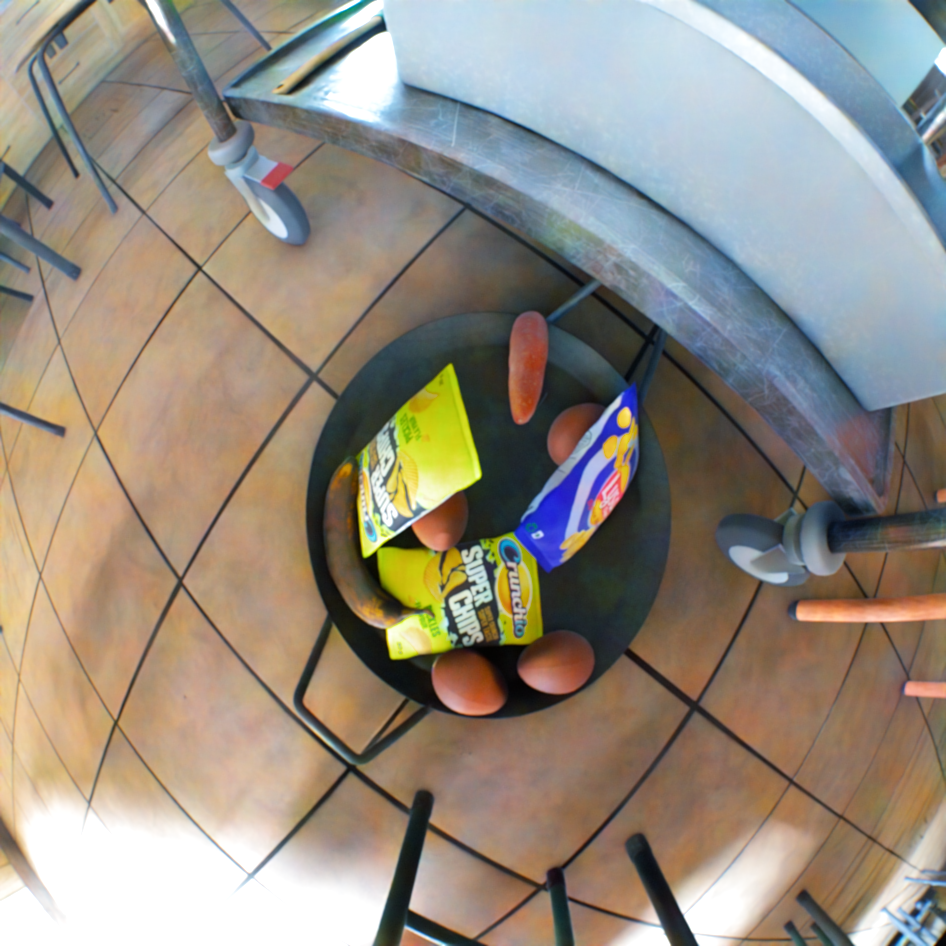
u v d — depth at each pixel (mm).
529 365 323
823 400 191
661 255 205
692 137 150
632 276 206
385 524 329
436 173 230
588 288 357
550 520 293
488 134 222
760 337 197
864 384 174
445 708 340
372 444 366
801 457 208
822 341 187
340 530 361
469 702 308
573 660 317
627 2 99
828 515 218
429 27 170
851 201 100
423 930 183
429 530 330
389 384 420
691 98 129
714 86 113
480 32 160
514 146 219
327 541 362
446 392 315
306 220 396
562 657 320
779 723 349
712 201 178
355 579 350
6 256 400
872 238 103
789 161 116
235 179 334
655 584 358
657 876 254
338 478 365
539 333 357
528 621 355
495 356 426
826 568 212
